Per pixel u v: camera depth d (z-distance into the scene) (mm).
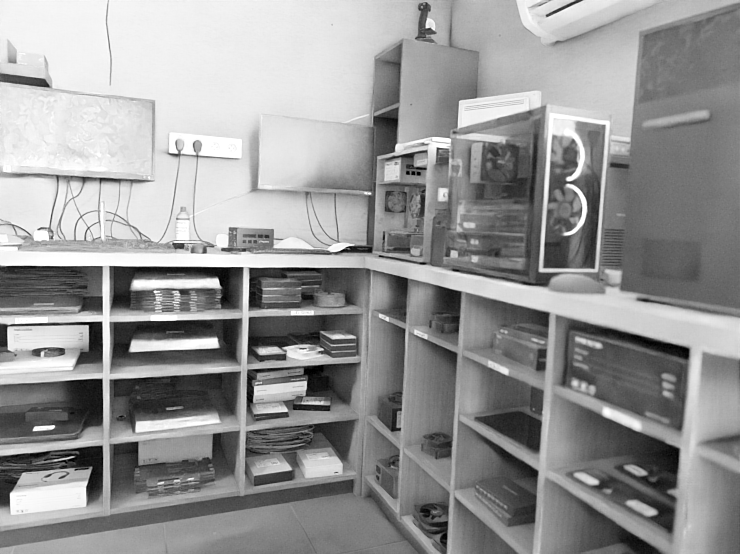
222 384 2418
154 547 1826
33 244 1714
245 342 1988
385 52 2514
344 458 2343
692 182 968
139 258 1790
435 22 2756
